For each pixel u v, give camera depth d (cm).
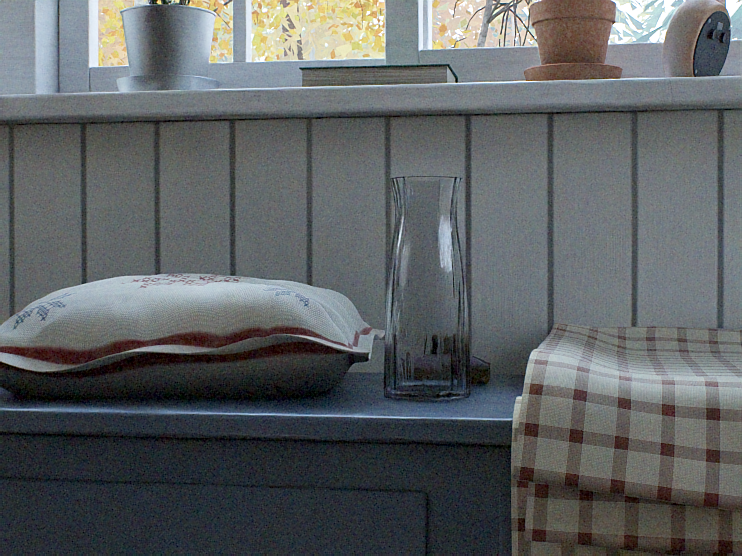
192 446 113.5
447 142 154.4
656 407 100.3
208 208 159.8
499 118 153.3
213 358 118.8
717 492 96.6
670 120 149.7
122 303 122.9
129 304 122.2
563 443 99.0
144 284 127.4
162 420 111.3
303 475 111.7
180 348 118.4
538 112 152.5
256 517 111.9
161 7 159.4
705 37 149.0
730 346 143.2
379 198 156.0
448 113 153.4
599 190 151.3
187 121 161.2
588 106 147.3
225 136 159.3
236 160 159.1
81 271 162.9
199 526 112.9
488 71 166.9
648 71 163.3
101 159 162.2
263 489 111.8
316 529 111.0
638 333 147.0
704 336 145.8
